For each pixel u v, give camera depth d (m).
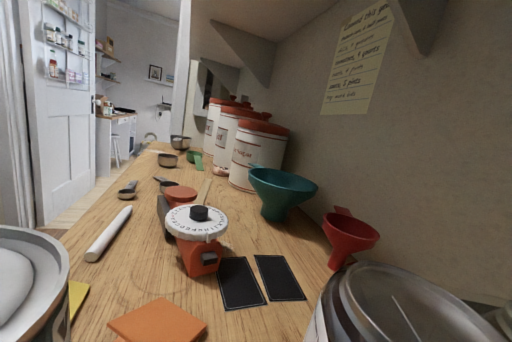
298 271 0.271
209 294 0.209
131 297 0.189
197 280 0.223
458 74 0.232
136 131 3.862
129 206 0.319
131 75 3.573
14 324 0.055
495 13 0.208
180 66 1.356
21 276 0.069
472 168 0.212
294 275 0.262
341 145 0.391
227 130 0.628
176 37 3.585
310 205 0.462
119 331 0.136
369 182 0.325
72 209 1.853
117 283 0.199
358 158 0.350
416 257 0.252
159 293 0.198
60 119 1.608
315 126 0.475
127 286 0.198
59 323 0.065
